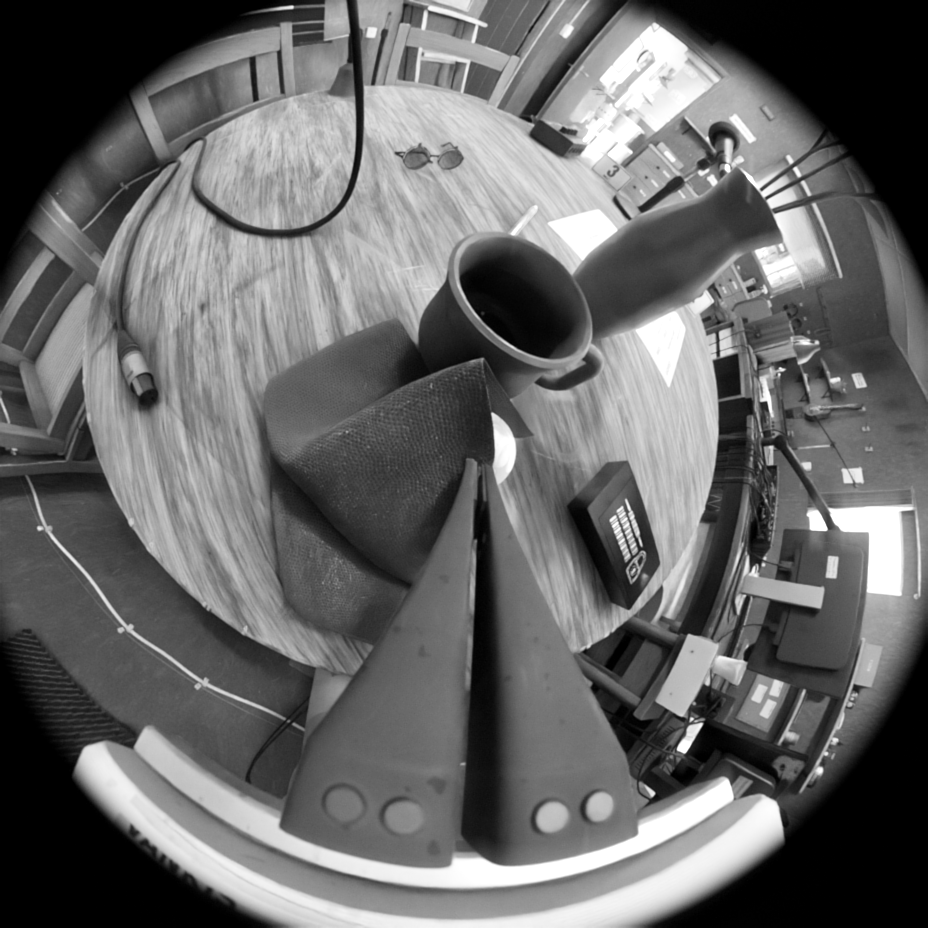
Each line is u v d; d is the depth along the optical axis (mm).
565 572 205
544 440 201
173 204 80
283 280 135
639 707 320
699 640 314
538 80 624
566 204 253
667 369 293
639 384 259
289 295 137
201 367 115
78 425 183
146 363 90
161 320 98
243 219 116
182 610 352
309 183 135
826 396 999
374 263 159
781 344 546
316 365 133
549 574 198
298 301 139
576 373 149
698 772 169
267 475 132
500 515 70
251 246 122
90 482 273
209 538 115
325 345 147
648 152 934
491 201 203
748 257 1219
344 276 151
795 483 1184
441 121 191
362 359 146
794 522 1072
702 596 503
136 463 93
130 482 91
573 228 247
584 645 214
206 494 116
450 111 200
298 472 105
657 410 272
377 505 115
